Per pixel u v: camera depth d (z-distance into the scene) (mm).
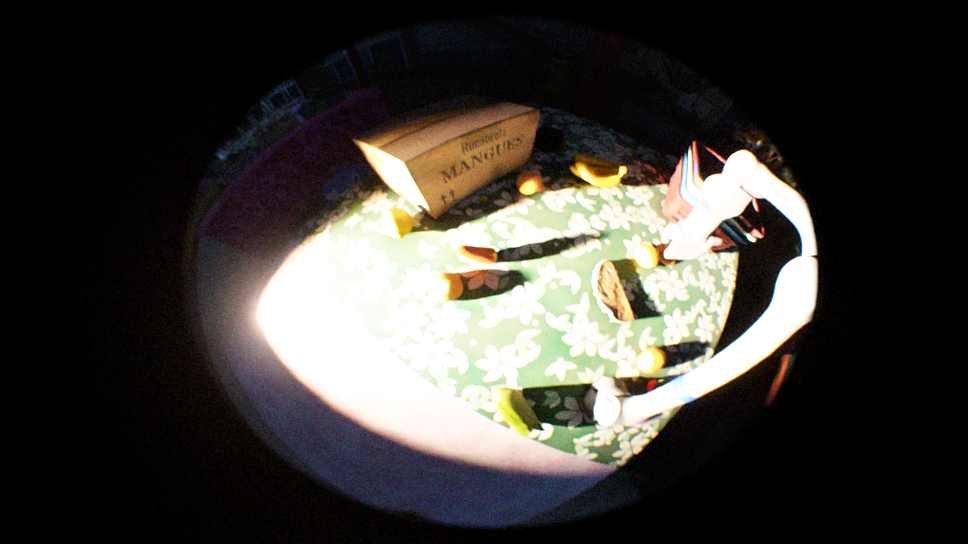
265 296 413
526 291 428
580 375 364
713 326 386
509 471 274
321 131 974
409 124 333
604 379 352
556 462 281
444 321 406
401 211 428
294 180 1126
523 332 398
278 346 363
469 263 449
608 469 257
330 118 931
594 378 360
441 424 325
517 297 424
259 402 275
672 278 437
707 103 1591
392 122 345
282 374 333
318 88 625
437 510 189
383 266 447
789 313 63
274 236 1289
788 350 852
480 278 438
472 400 347
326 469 214
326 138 1069
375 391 346
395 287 430
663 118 1740
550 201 511
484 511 197
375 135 324
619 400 245
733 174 144
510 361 378
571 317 408
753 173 111
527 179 456
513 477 264
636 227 488
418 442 302
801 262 56
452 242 466
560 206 505
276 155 807
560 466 275
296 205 1300
